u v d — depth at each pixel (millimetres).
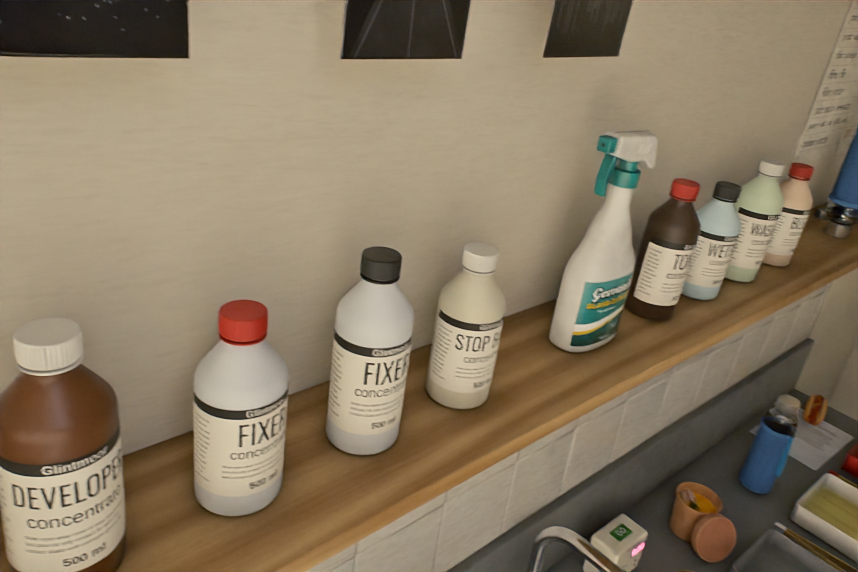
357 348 605
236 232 603
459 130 734
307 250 662
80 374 450
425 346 841
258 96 566
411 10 565
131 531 549
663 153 1044
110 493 480
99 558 491
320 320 711
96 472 462
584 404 787
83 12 412
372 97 641
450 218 781
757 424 1884
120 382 588
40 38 404
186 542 547
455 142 737
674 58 957
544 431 747
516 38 736
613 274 843
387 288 603
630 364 874
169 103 521
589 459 1315
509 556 1205
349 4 525
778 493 1648
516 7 718
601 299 848
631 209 1049
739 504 1594
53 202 496
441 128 715
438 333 716
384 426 647
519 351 862
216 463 548
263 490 573
